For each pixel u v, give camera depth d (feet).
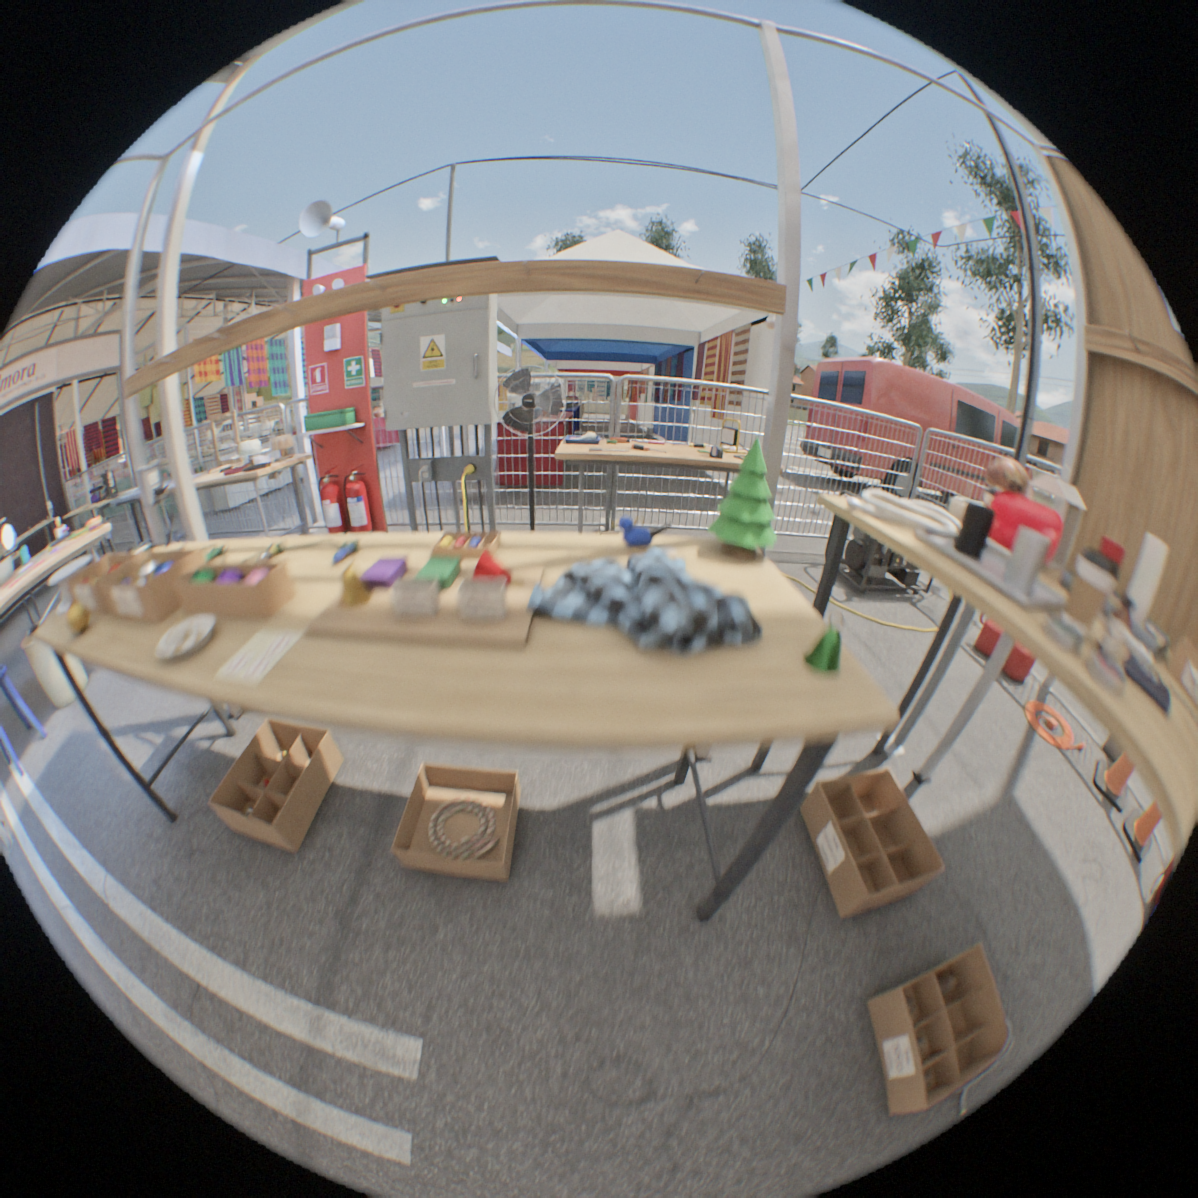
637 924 2.387
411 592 1.508
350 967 1.795
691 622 1.365
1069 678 0.728
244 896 1.993
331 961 1.789
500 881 2.668
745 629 1.474
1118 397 0.980
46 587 6.181
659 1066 1.391
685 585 1.649
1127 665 0.616
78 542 2.985
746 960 2.051
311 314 1.848
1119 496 1.205
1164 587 0.801
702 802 2.842
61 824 1.307
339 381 6.904
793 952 2.042
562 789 3.540
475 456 7.576
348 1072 1.035
